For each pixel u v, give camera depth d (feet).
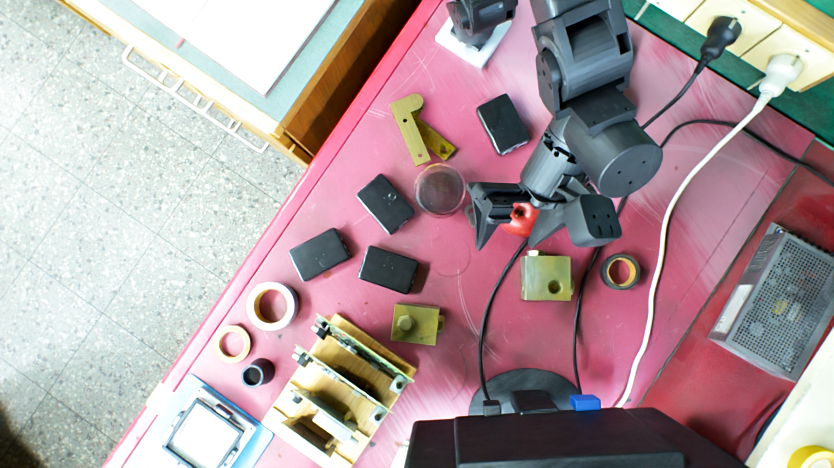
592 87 1.479
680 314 2.527
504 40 2.637
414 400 2.556
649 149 1.448
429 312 2.369
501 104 2.544
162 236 5.341
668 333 2.524
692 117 2.577
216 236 5.318
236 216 5.321
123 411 5.257
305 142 2.897
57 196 5.410
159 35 2.506
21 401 5.306
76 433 5.264
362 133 2.640
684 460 1.607
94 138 5.428
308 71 2.467
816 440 1.734
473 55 2.593
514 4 2.177
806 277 2.353
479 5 2.110
